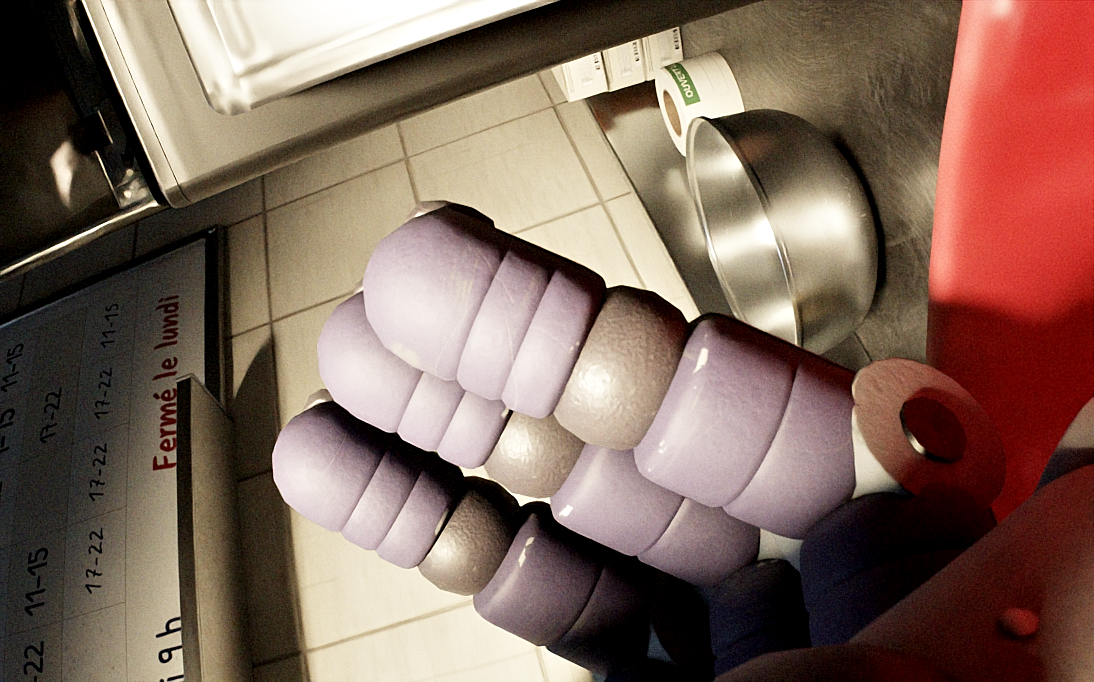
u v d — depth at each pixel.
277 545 0.594
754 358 0.073
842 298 0.435
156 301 0.778
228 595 0.546
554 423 0.089
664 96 0.657
